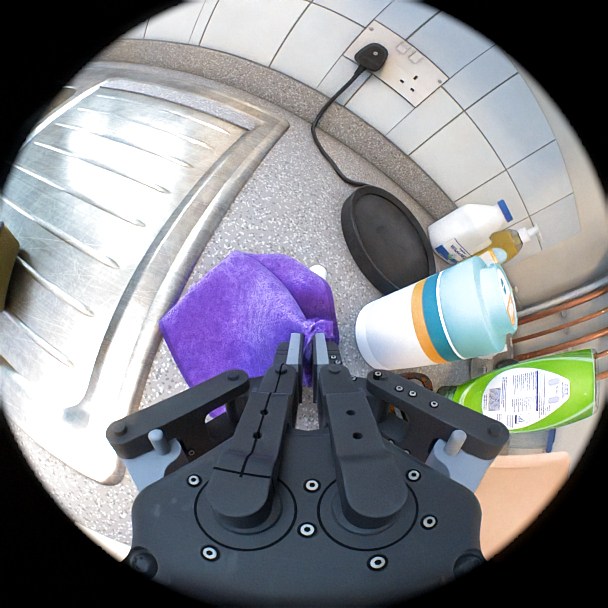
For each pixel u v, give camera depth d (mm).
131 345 135
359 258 260
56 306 111
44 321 101
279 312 142
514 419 161
